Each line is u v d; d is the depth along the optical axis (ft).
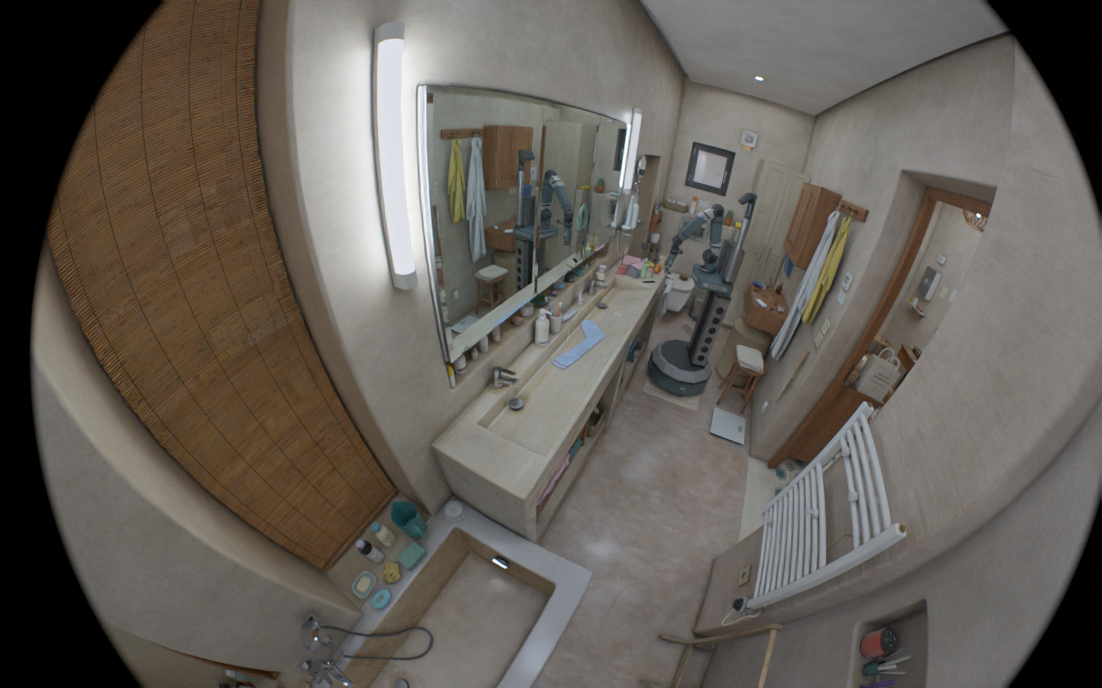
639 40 4.137
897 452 1.758
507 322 4.732
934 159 1.731
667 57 5.858
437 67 1.596
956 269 5.518
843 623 1.633
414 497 3.690
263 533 1.977
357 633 2.205
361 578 2.872
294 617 1.559
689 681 3.173
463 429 3.638
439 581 3.869
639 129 6.045
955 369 1.268
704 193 10.365
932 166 1.803
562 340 5.547
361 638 2.318
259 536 1.816
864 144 3.701
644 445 7.150
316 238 1.475
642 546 5.239
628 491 6.181
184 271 0.963
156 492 0.616
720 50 4.475
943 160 1.558
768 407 6.867
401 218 1.875
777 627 2.025
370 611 2.639
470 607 3.893
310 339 2.355
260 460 1.877
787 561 2.428
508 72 2.217
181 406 1.097
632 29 3.719
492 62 1.993
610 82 3.982
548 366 5.076
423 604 3.549
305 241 1.438
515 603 4.065
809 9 1.709
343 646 2.145
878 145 3.159
